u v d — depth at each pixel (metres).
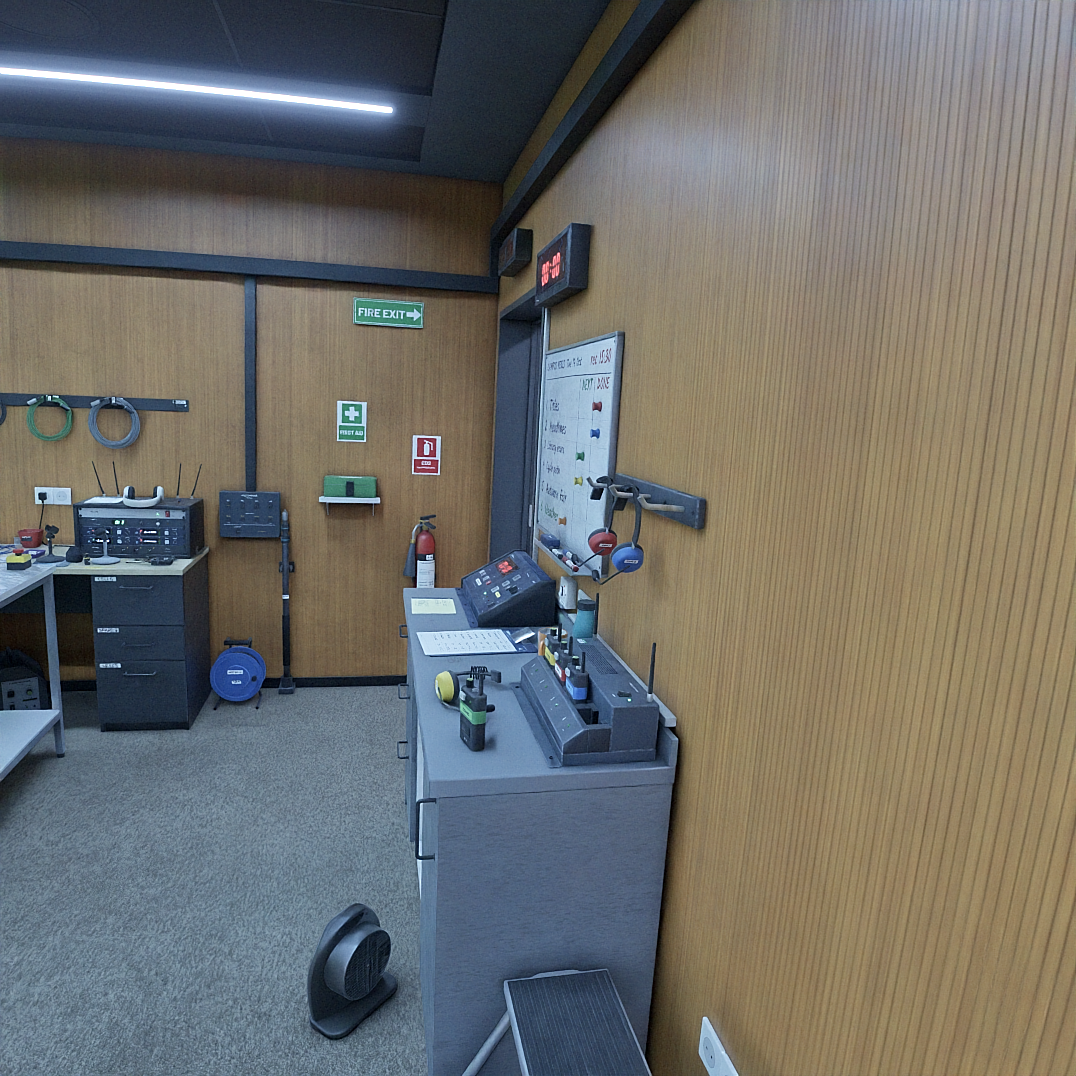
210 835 2.673
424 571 4.028
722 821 1.329
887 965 0.884
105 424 3.678
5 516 3.649
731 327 1.328
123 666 3.372
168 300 3.642
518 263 3.186
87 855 2.497
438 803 1.415
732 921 1.280
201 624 3.744
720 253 1.373
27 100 2.988
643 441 1.766
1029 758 0.697
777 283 1.173
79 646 3.834
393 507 4.061
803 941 1.064
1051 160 0.677
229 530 3.839
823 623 1.040
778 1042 1.119
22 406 3.580
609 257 2.048
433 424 4.029
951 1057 0.774
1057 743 0.667
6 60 2.545
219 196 3.608
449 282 3.857
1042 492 0.690
